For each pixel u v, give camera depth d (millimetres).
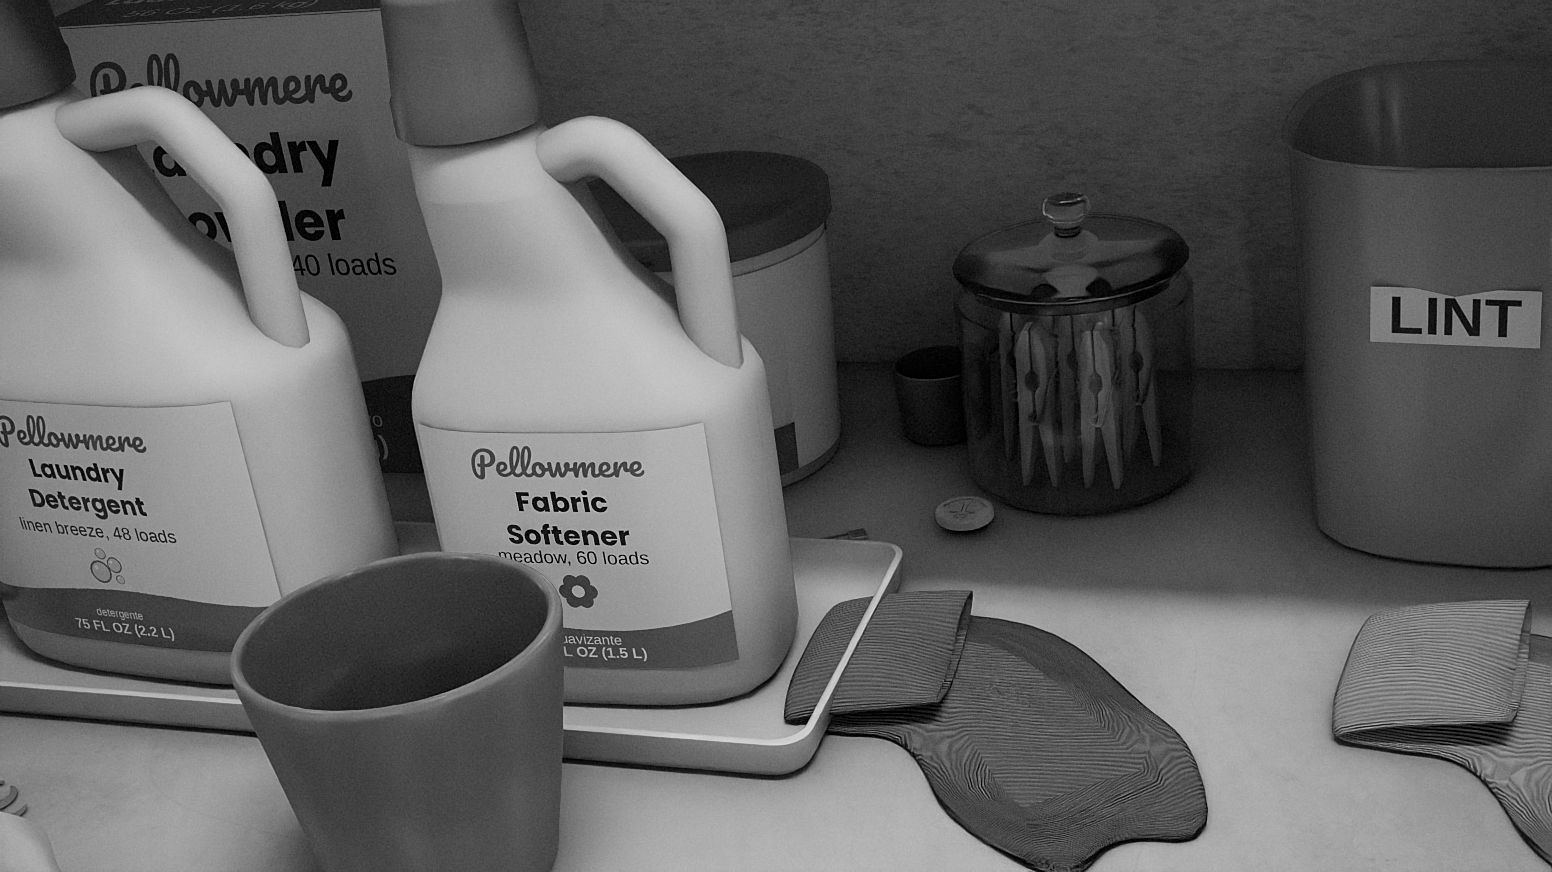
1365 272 752
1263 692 732
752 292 884
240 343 769
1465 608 734
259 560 788
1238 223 963
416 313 958
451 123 693
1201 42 931
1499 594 772
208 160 752
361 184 935
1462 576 788
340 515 806
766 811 704
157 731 805
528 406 721
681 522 726
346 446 807
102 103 763
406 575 704
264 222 760
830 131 1011
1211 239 971
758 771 720
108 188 776
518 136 706
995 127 982
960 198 1004
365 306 965
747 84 1015
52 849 687
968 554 854
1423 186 725
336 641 699
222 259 798
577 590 747
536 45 1044
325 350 793
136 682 835
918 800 699
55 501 804
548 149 707
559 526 737
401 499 974
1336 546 821
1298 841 652
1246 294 977
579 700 773
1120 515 868
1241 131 943
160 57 937
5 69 759
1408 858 638
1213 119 945
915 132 996
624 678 760
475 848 647
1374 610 773
